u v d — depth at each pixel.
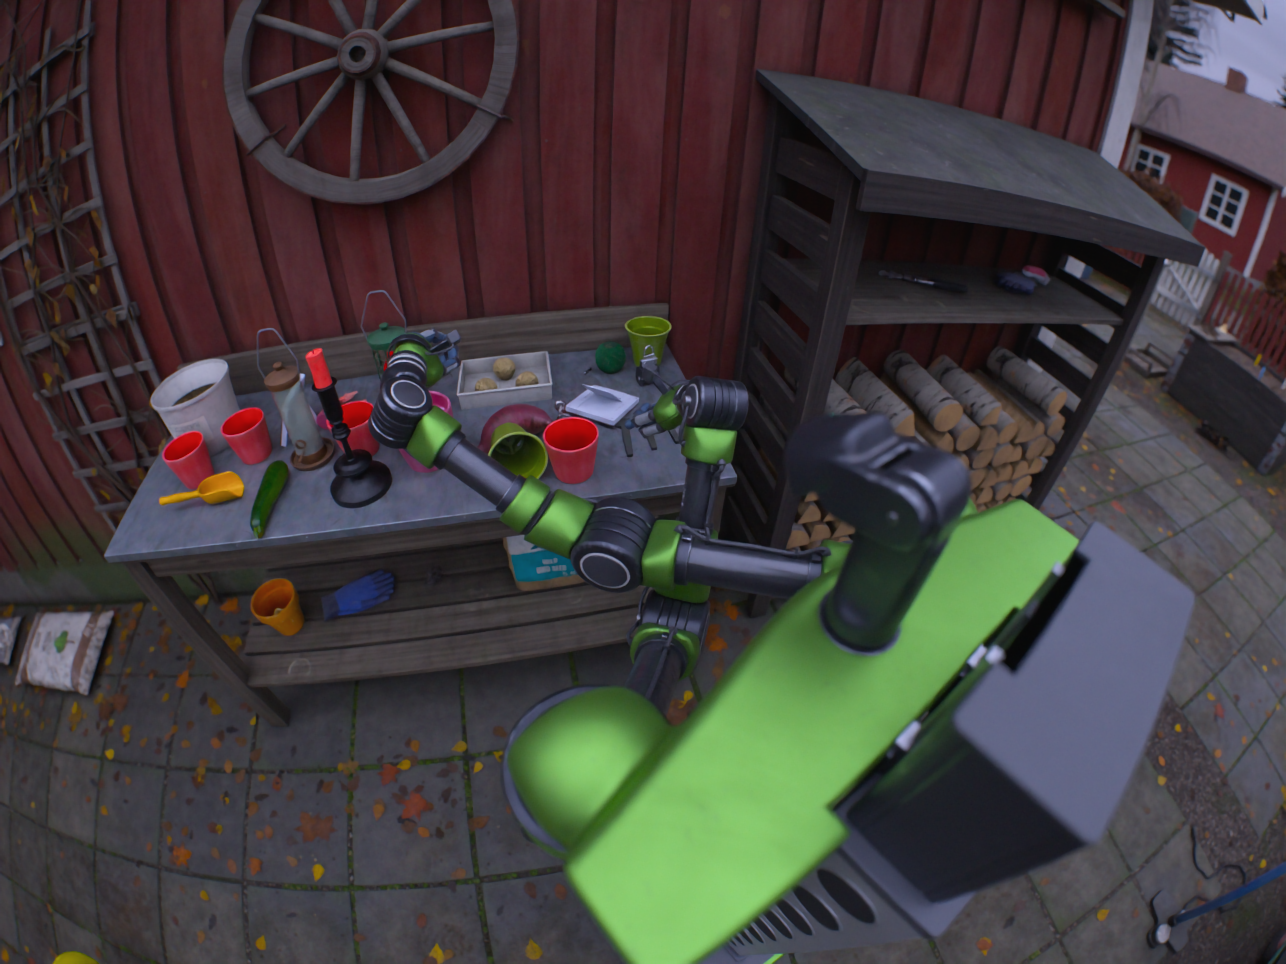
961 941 0.964
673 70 1.093
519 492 0.678
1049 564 0.459
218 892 0.809
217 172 0.868
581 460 0.991
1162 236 1.099
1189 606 0.260
